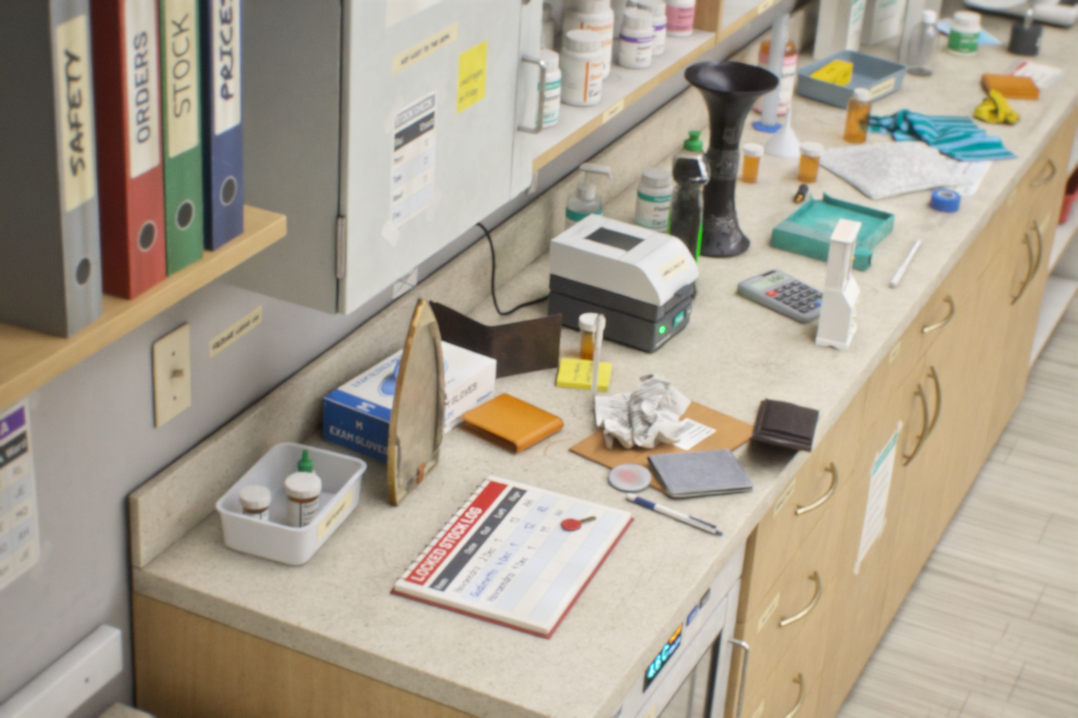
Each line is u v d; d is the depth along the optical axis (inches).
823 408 111.37
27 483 83.94
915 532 150.27
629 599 92.92
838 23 166.42
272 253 83.94
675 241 117.61
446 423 105.74
